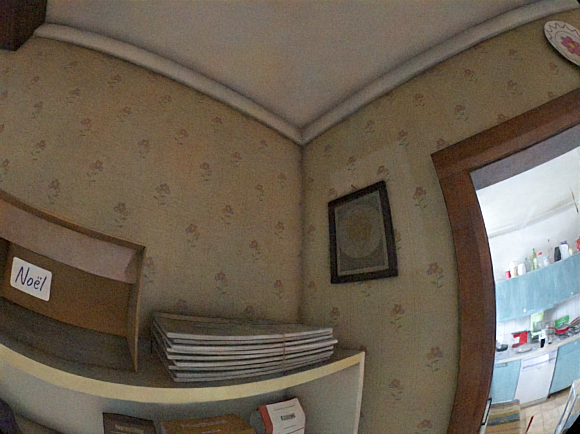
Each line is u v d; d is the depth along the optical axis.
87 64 0.359
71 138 0.326
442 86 0.428
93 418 0.168
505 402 0.618
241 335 0.260
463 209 0.340
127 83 0.448
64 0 0.178
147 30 0.422
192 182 0.523
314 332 0.335
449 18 0.333
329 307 0.549
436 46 0.427
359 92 0.654
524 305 1.450
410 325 0.368
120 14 0.338
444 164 0.392
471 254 0.305
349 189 0.617
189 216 0.494
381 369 0.374
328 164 0.717
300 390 0.450
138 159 0.440
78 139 0.339
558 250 1.202
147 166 0.452
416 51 0.476
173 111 0.534
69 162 0.319
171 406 0.297
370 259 0.495
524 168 0.293
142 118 0.466
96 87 0.381
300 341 0.315
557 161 0.656
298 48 0.535
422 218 0.423
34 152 0.251
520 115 0.242
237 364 0.241
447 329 0.303
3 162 0.181
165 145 0.496
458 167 0.365
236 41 0.511
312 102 0.733
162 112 0.510
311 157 0.800
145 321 0.354
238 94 0.693
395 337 0.383
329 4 0.395
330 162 0.712
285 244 0.663
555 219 1.438
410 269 0.413
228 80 0.645
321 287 0.593
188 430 0.219
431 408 0.244
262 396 0.436
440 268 0.360
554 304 1.121
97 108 0.381
